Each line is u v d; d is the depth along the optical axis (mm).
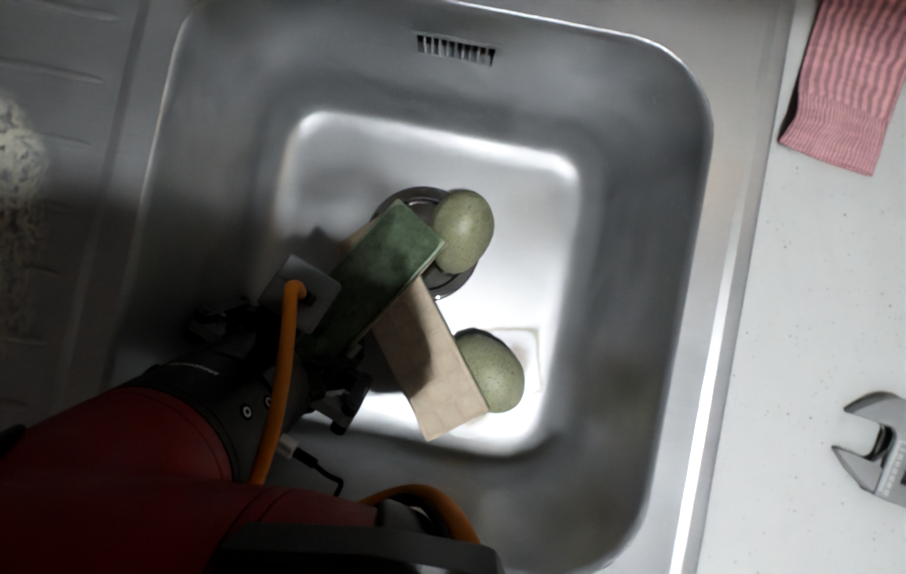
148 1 297
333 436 440
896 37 289
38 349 295
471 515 344
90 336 289
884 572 286
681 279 294
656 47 296
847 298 291
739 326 291
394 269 415
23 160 300
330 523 124
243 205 424
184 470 180
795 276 292
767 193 294
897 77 292
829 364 290
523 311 460
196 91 321
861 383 290
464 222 405
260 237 455
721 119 294
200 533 120
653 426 292
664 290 309
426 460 431
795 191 294
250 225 441
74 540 119
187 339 340
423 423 413
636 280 351
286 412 279
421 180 465
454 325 460
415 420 456
